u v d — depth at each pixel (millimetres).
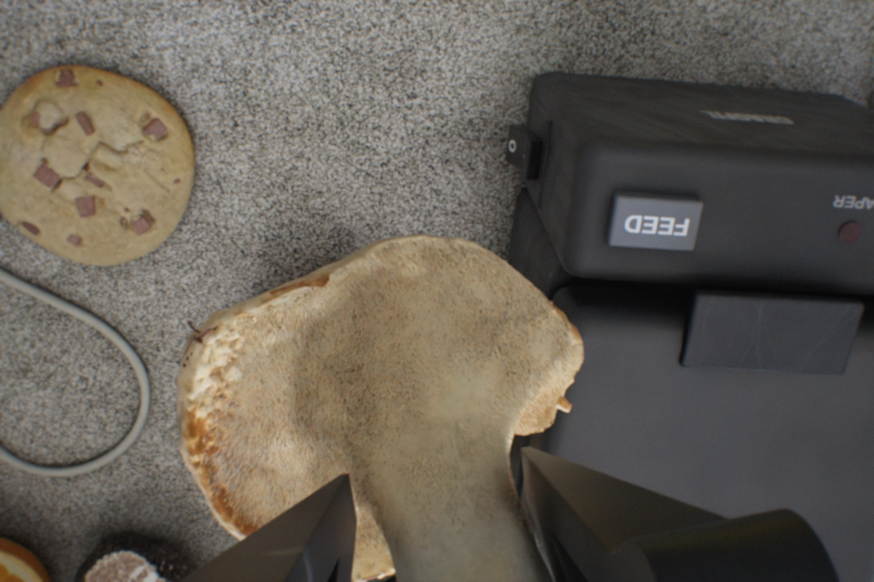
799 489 359
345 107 424
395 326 172
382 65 418
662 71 426
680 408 341
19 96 407
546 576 159
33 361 468
